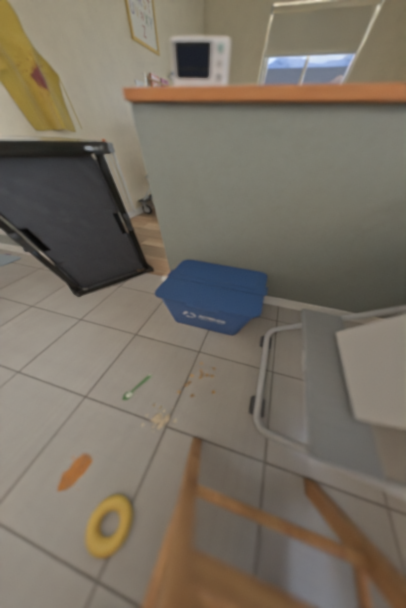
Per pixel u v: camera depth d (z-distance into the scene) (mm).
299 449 423
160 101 396
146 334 830
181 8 1651
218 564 211
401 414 290
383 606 358
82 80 1137
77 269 911
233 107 383
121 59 1313
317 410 366
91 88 1198
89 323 869
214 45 348
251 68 2172
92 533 399
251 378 692
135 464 502
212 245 748
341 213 505
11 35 800
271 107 368
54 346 770
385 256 580
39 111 995
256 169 470
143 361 731
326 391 395
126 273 1129
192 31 1880
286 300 931
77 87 1125
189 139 453
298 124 378
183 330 853
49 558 388
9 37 799
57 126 1069
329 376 420
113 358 737
